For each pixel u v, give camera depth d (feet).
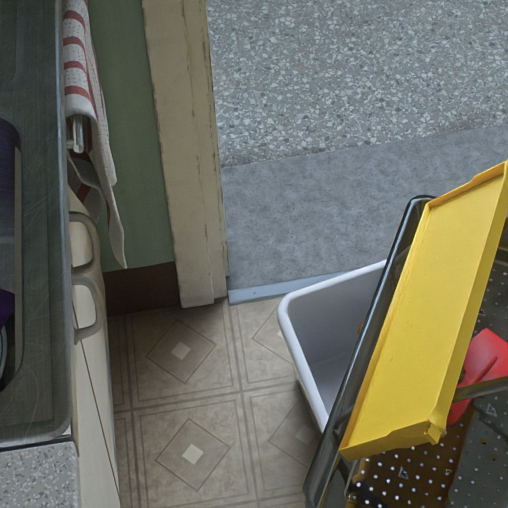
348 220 7.401
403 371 5.383
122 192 6.354
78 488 3.124
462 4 8.667
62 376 3.296
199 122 6.107
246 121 7.998
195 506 6.216
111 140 6.089
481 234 5.619
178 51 5.720
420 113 7.962
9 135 4.023
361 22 8.583
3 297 4.144
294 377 6.697
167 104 5.938
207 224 6.631
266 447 6.422
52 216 3.673
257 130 7.939
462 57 8.298
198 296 6.975
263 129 7.942
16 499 3.061
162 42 5.667
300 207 7.488
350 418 5.410
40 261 3.569
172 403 6.629
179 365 6.789
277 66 8.327
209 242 6.734
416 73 8.213
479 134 7.813
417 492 5.556
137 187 6.347
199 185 6.360
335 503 5.538
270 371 6.731
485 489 5.542
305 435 6.456
